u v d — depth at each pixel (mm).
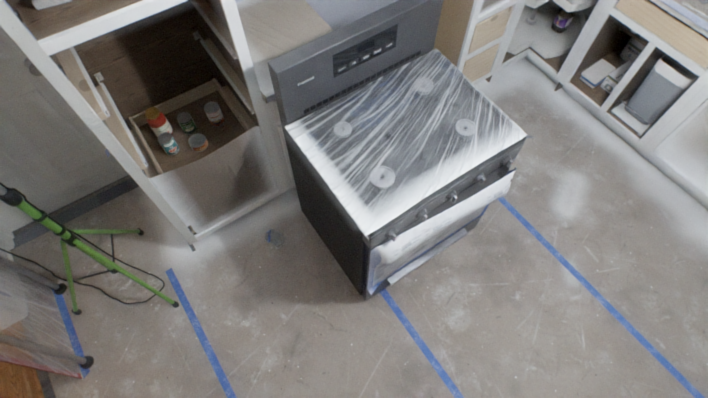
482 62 2769
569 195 2650
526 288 2381
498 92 3037
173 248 2505
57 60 1602
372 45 1712
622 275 2413
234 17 1506
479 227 2554
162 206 2030
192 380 2174
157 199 1974
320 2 2470
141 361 2218
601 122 2906
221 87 2413
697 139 2429
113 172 2646
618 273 2418
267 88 1863
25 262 2473
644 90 2572
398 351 2230
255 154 2147
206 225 2368
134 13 1305
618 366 2192
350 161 1713
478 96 1855
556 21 3019
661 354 2218
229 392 2146
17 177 2309
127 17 1302
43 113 2129
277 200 2648
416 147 1744
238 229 2559
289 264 2454
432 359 2211
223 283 2405
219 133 2280
